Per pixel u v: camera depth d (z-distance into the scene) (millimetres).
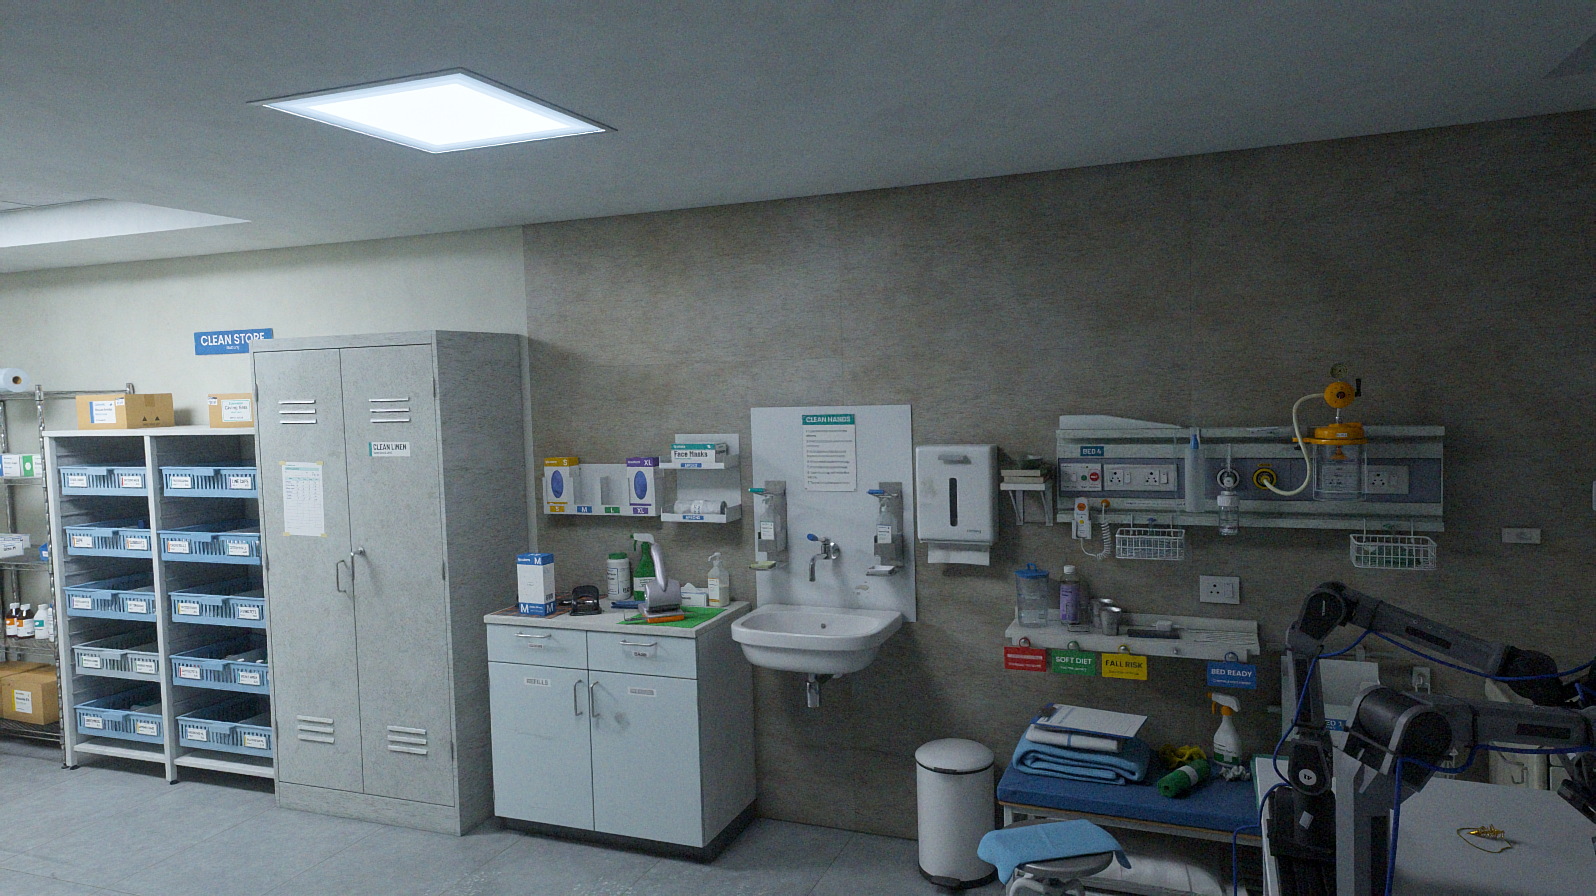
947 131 2870
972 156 3211
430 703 4007
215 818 4267
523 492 4356
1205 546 3378
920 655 3771
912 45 2115
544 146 2904
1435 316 3097
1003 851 2705
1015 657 3400
